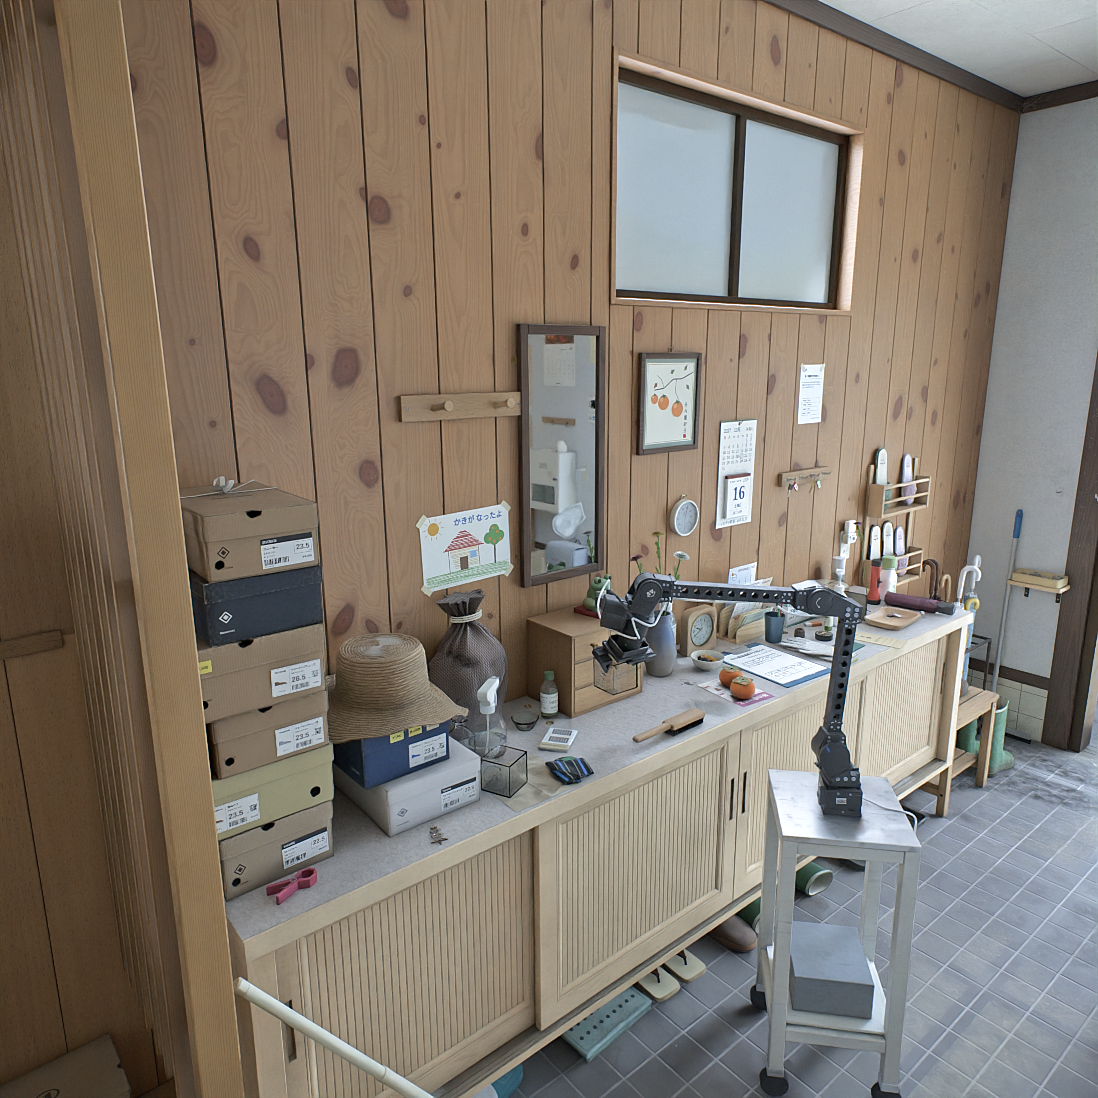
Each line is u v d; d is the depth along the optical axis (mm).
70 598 1454
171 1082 1788
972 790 3465
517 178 1970
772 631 2668
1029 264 3633
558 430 2176
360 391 1801
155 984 1348
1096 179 3398
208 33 1492
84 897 1612
